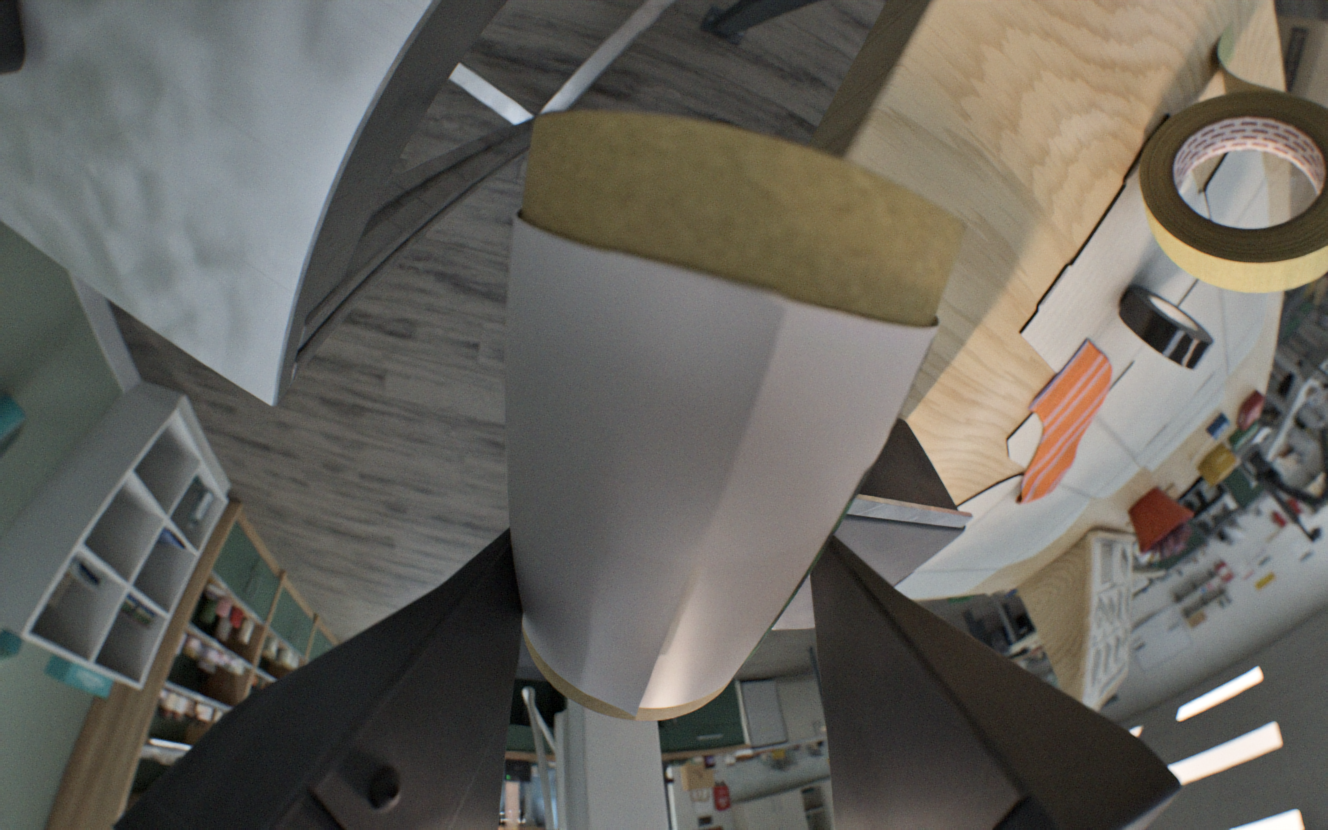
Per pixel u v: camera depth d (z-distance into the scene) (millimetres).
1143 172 102
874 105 110
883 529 147
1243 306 170
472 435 1349
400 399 1207
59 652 364
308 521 1625
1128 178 113
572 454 50
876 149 120
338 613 2472
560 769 277
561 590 65
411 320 1029
